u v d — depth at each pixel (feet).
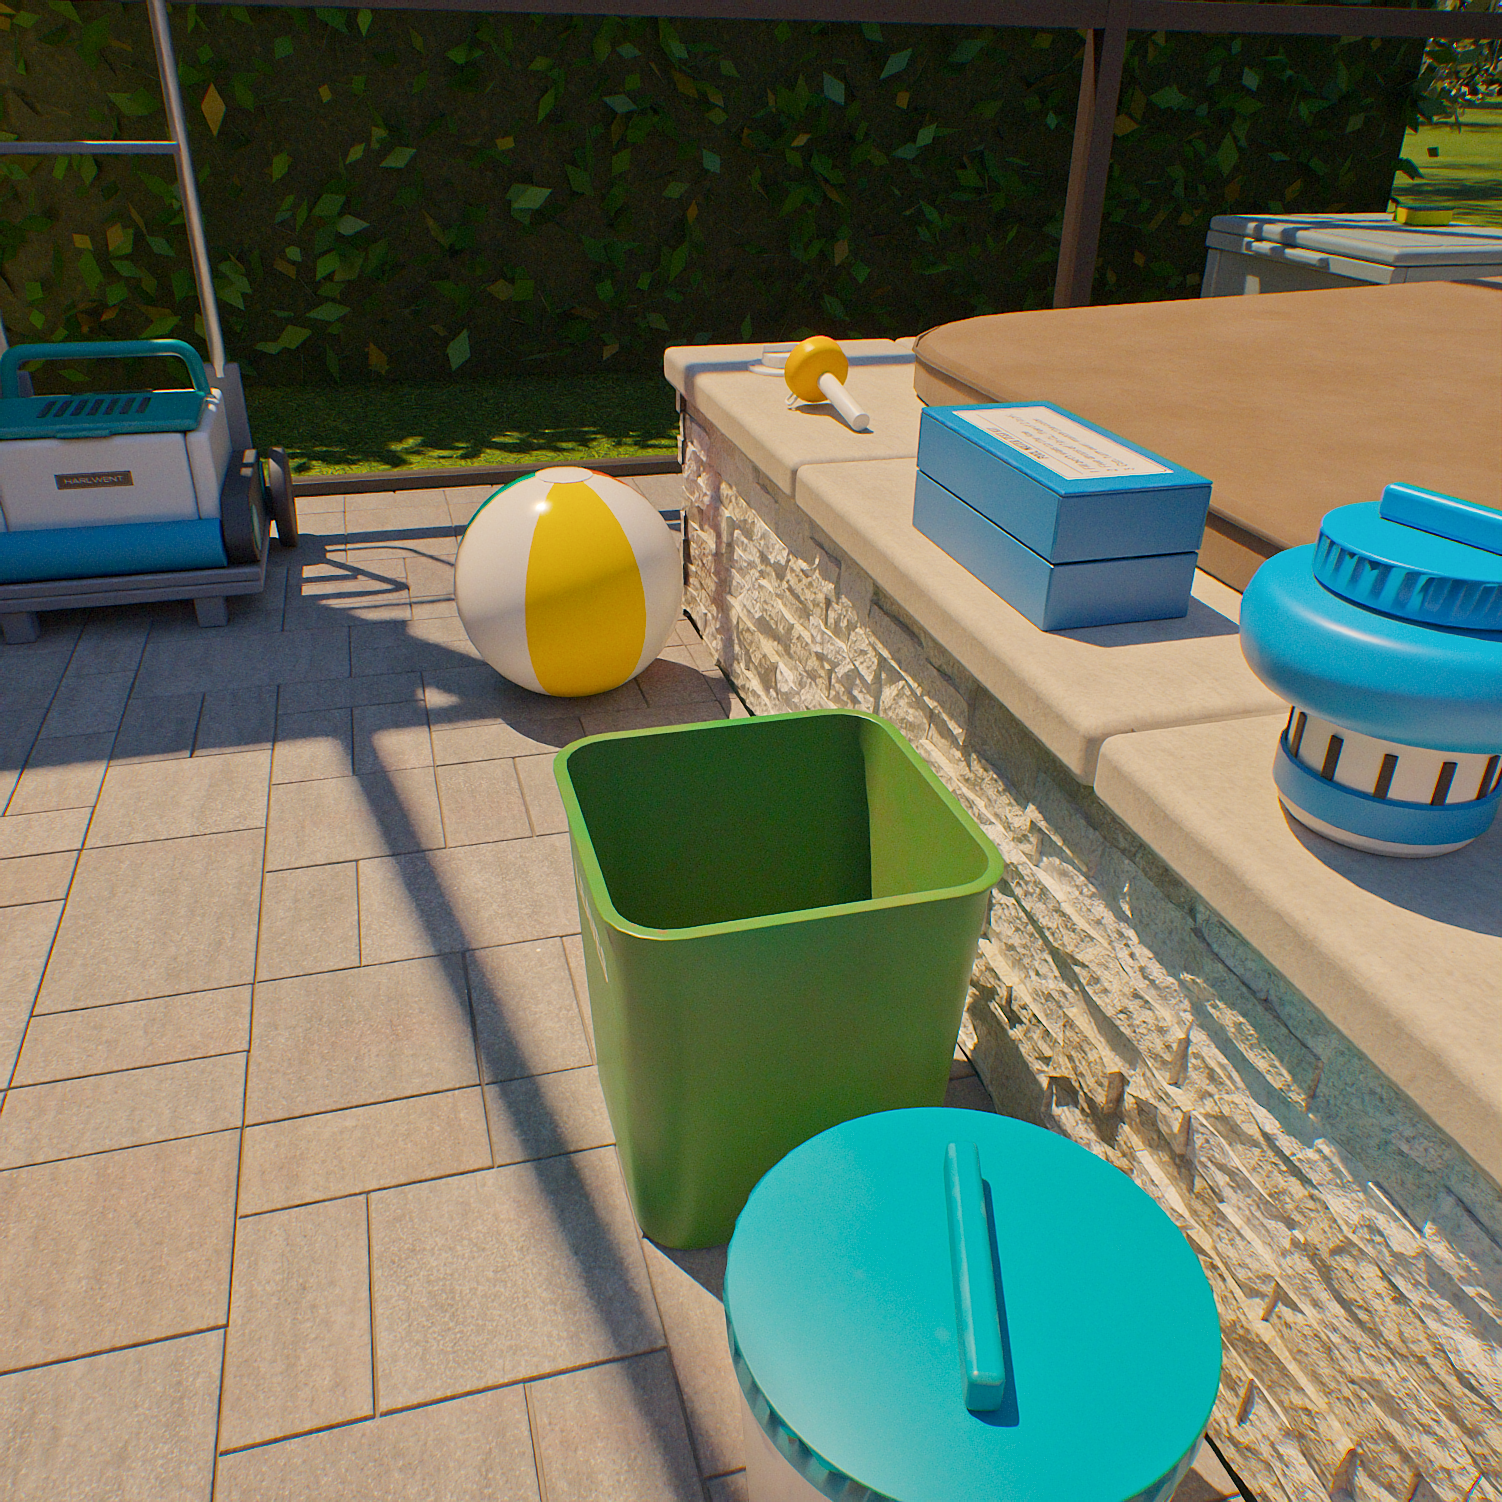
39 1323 2.853
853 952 2.682
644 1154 2.902
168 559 6.129
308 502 8.059
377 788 4.944
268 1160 3.281
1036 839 3.093
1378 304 5.597
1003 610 3.169
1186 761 2.499
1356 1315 2.174
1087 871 2.871
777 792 3.442
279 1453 2.600
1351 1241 2.149
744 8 7.569
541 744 5.285
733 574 5.606
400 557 7.213
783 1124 2.896
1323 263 7.504
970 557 3.380
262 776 5.017
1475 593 1.927
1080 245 8.815
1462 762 2.095
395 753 5.196
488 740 5.308
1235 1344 2.501
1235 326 5.230
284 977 3.937
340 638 6.207
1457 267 7.160
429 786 4.965
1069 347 4.932
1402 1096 1.894
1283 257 7.764
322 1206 3.153
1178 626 3.098
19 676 5.772
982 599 3.232
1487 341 4.899
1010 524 3.142
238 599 6.618
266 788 4.937
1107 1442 1.917
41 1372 2.747
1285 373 4.496
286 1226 3.097
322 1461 2.586
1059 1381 2.005
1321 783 2.199
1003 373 4.569
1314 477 3.442
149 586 6.081
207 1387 2.723
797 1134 2.926
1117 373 4.539
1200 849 2.305
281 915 4.214
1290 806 2.297
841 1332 2.075
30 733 5.294
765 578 5.161
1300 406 4.097
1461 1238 1.894
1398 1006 1.882
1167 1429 1.937
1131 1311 2.120
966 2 7.890
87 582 5.998
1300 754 2.256
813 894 3.616
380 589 6.780
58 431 5.914
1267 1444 2.448
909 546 3.576
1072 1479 1.866
